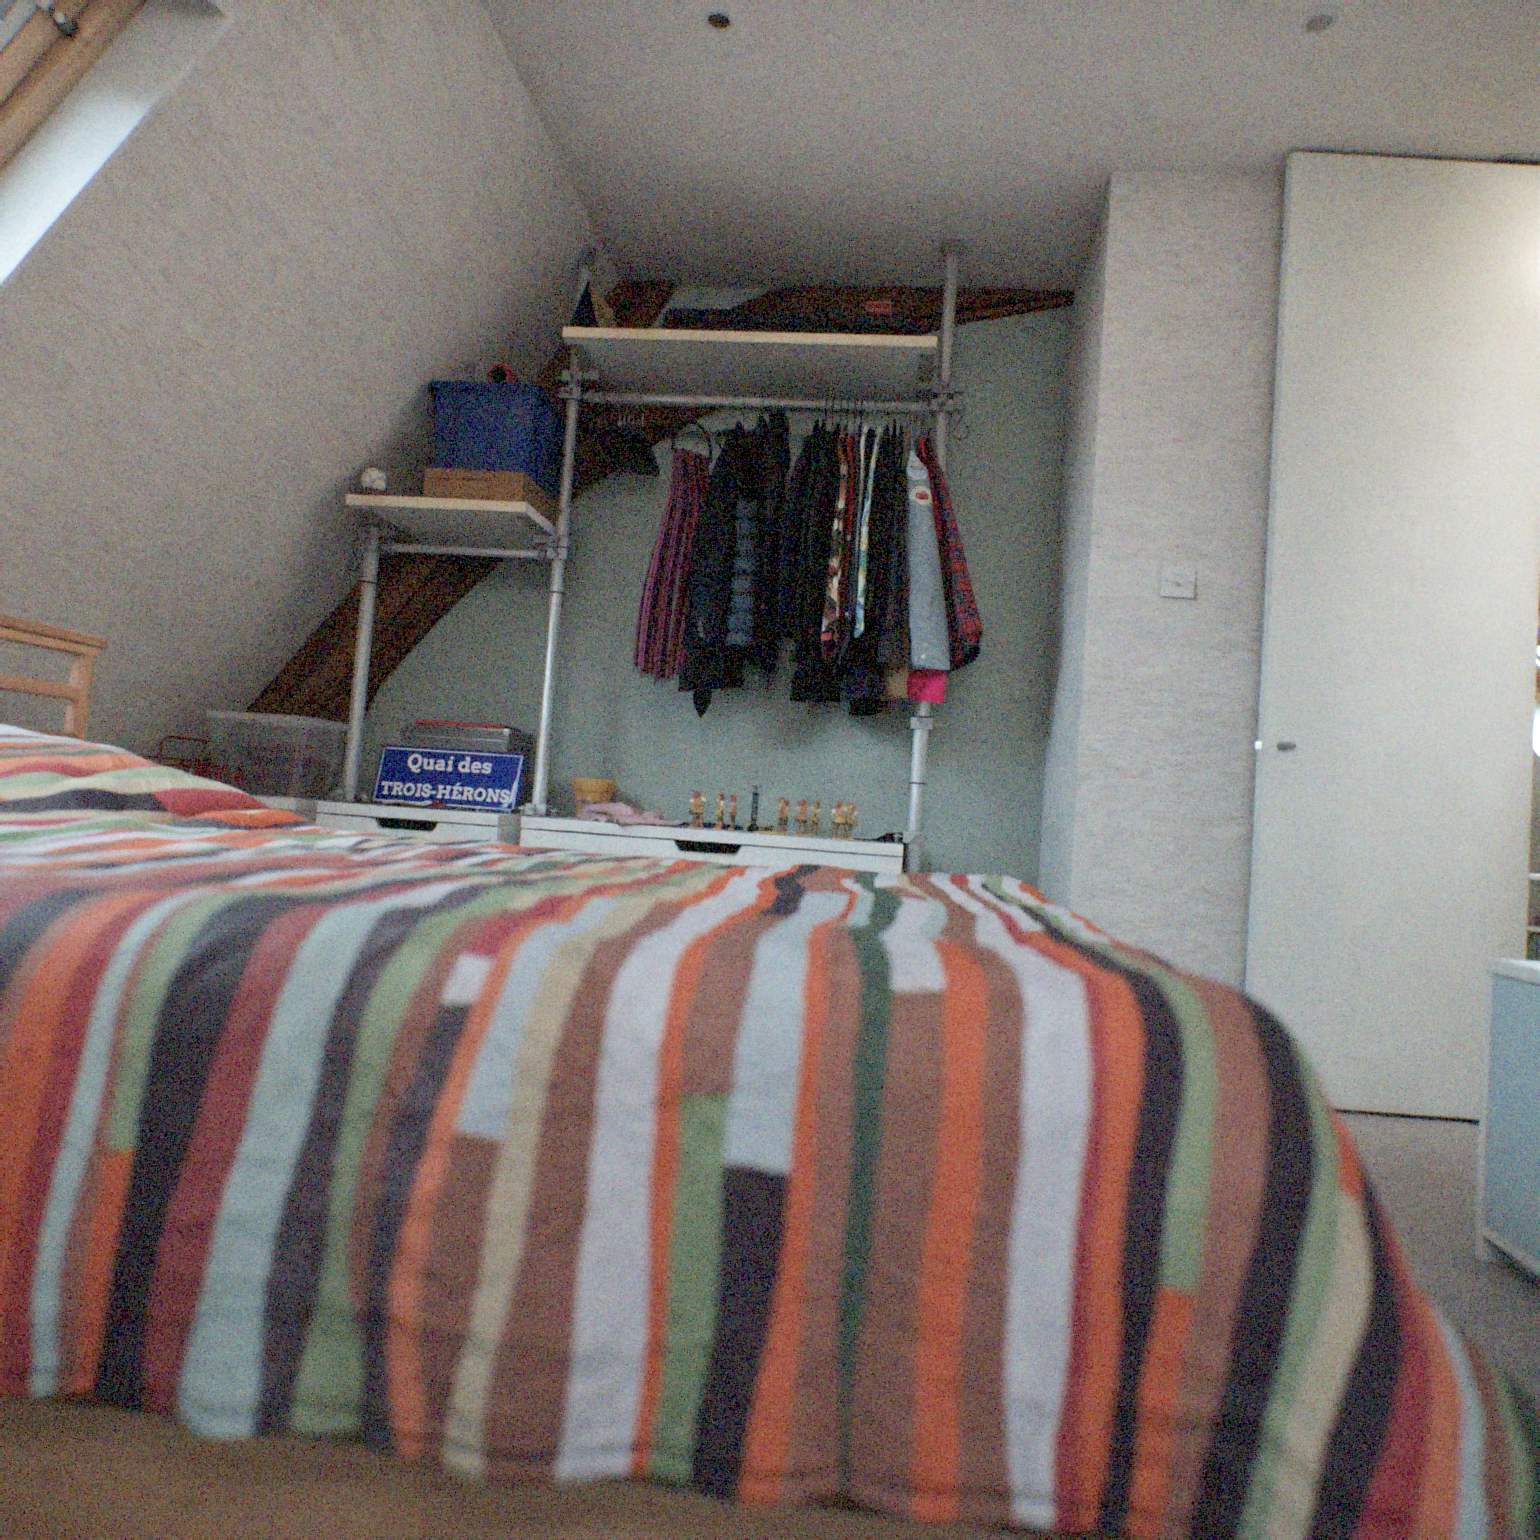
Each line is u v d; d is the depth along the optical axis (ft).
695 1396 2.222
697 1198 2.308
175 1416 2.538
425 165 8.896
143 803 6.054
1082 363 10.956
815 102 9.070
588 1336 2.233
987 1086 2.314
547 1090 2.393
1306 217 9.151
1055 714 11.205
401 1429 2.234
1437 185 9.151
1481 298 9.093
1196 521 9.463
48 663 9.488
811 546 10.422
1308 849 8.865
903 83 8.758
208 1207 2.335
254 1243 2.304
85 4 6.673
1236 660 9.359
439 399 10.828
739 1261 2.257
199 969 2.555
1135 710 9.418
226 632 11.198
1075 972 2.622
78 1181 2.395
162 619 10.268
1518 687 8.914
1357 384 9.068
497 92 8.957
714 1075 2.372
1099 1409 2.158
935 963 2.607
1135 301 9.631
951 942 2.937
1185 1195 2.185
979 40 8.219
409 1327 2.232
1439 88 8.375
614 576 12.327
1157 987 2.520
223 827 6.328
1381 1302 2.132
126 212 7.146
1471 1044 8.763
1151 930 9.294
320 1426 2.261
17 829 4.693
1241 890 9.240
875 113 9.155
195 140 7.174
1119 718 9.427
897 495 10.364
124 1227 2.380
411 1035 2.443
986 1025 2.394
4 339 7.097
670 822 10.429
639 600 12.281
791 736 12.016
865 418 12.148
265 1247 2.302
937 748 11.848
